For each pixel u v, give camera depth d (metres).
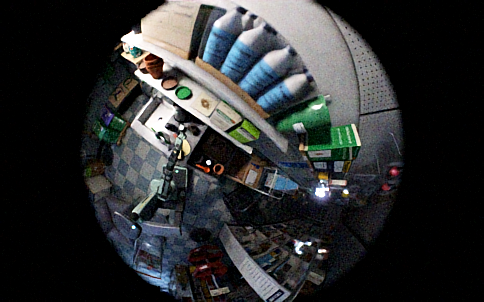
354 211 1.032
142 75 0.223
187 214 1.289
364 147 0.217
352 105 0.166
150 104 0.556
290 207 3.544
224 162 0.960
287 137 0.443
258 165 1.312
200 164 0.838
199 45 0.151
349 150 0.202
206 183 1.629
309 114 0.225
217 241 1.438
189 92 0.442
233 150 0.970
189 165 0.778
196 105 0.476
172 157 0.548
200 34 0.106
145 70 0.212
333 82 0.167
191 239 1.161
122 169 0.617
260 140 0.896
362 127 0.172
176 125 0.725
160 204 0.611
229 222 1.773
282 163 1.163
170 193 0.638
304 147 0.399
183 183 1.178
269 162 1.293
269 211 2.609
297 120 0.270
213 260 0.779
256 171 1.327
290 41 0.132
